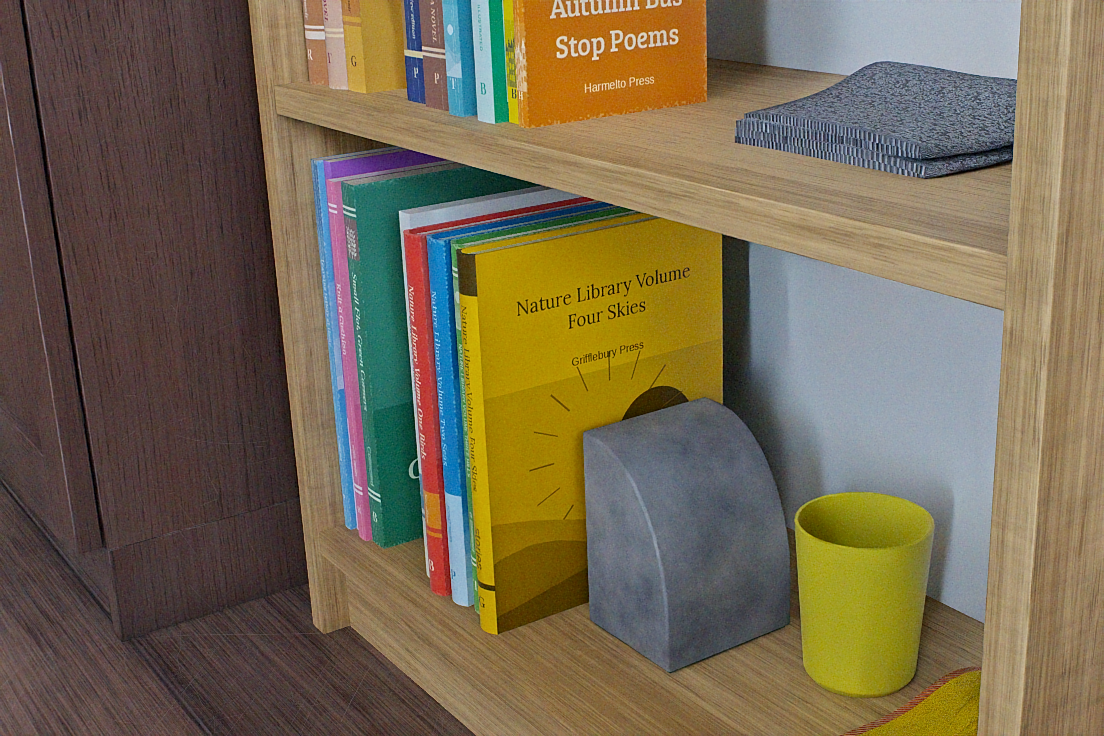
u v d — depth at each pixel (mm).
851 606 745
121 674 974
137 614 1018
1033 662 476
